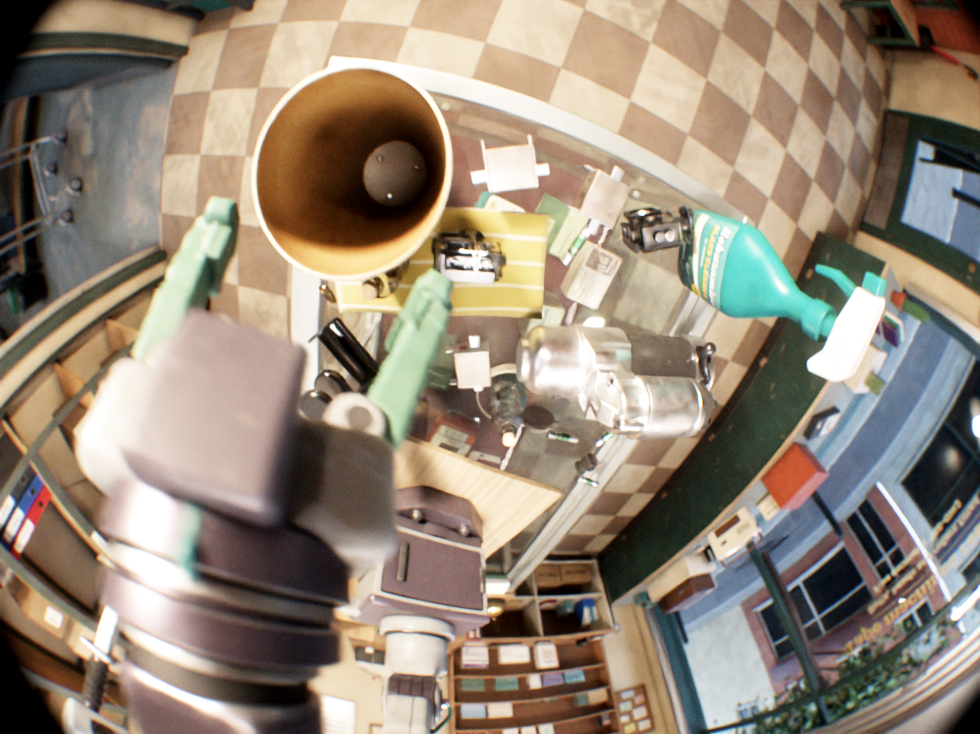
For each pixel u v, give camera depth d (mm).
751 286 264
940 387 3048
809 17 597
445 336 932
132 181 788
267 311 1311
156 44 359
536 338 365
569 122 305
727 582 4736
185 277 82
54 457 367
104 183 705
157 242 1005
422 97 163
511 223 352
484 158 291
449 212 340
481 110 1006
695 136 1071
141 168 777
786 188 1174
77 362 541
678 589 1819
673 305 1489
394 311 392
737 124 1026
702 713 1397
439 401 1073
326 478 65
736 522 1610
